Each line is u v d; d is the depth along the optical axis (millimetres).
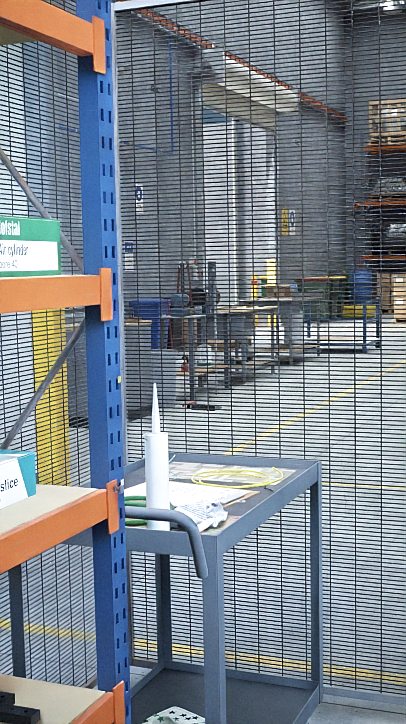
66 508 1700
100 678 1892
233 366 11468
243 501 2369
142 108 15468
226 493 2459
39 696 1867
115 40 3000
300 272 23708
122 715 1901
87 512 1766
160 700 2757
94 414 1839
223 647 2044
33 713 1751
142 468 2805
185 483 2583
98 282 1790
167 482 2098
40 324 5815
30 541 1590
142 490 2511
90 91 1777
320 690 2777
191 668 2950
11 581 2198
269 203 21781
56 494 1805
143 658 3188
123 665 1910
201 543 1975
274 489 2509
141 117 15441
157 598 2945
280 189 22135
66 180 13323
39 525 1615
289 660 3406
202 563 1990
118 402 1871
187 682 2875
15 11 1520
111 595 1864
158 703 2739
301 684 2821
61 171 13196
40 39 1634
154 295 16011
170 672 2949
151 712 2683
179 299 10056
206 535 2005
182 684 2862
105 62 1797
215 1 18269
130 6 2965
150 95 15731
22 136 5737
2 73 5747
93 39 1751
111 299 1829
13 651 2215
